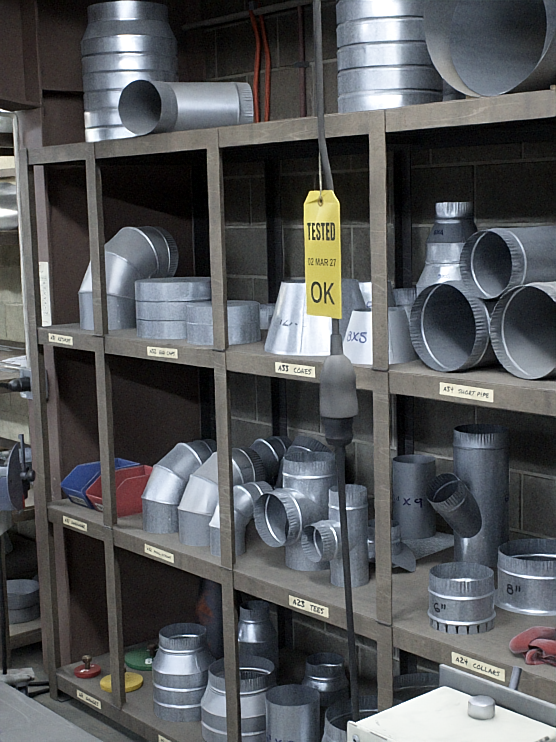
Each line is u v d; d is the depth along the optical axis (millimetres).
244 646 3957
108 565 3772
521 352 2636
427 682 3673
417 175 3660
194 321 3349
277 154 4054
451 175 3556
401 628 2792
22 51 4017
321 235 1272
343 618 2945
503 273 2718
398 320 2868
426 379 2642
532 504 3462
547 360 2664
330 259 1260
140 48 3643
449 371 2659
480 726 944
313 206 1280
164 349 3407
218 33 4320
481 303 2607
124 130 3669
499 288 2678
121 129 3670
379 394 2753
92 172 3585
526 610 2883
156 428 4516
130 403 4429
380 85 2771
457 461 3247
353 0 2775
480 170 3469
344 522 1324
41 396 4046
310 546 3117
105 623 4445
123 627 4500
